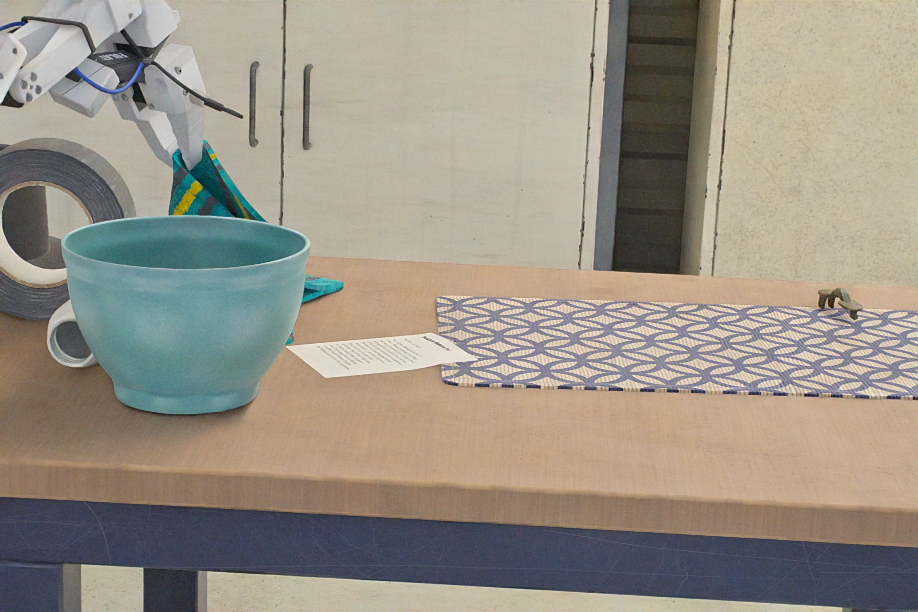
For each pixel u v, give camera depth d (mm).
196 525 1157
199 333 1175
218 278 1165
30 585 1173
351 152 2893
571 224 2901
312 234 2931
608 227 3551
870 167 2925
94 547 1164
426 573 1159
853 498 1126
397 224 2918
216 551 1161
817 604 1153
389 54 2851
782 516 1118
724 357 1399
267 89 2876
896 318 1530
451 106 2865
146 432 1188
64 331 1342
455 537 1152
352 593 2437
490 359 1368
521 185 2890
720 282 1633
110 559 1166
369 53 2852
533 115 2861
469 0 2823
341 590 2444
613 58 3468
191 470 1128
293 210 2923
